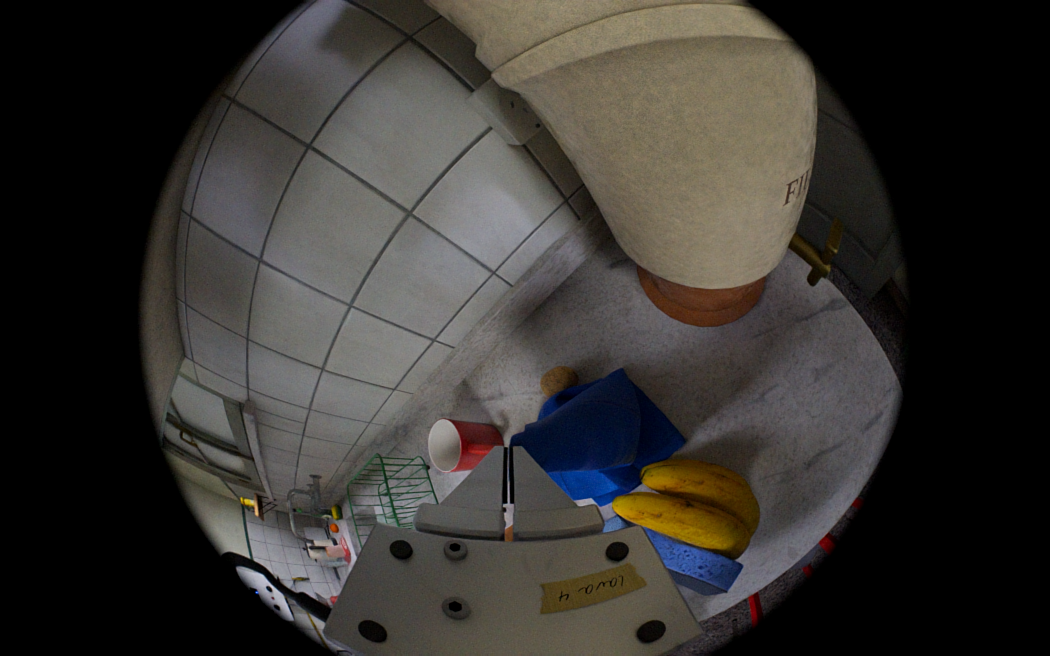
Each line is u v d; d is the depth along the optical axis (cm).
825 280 12.9
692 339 24.5
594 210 33.4
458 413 42.8
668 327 26.9
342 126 13.5
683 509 12.1
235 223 11.1
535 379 36.0
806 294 15.1
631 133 7.5
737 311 20.7
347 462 52.2
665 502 13.7
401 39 9.3
